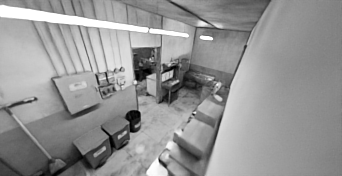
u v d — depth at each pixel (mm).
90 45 1661
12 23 1061
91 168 2037
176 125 3242
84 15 1458
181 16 2497
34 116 1404
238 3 1189
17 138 1342
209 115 1177
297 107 128
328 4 146
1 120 1197
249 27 2850
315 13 169
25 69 1219
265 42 484
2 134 1234
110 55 1970
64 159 1896
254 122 243
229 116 720
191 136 939
